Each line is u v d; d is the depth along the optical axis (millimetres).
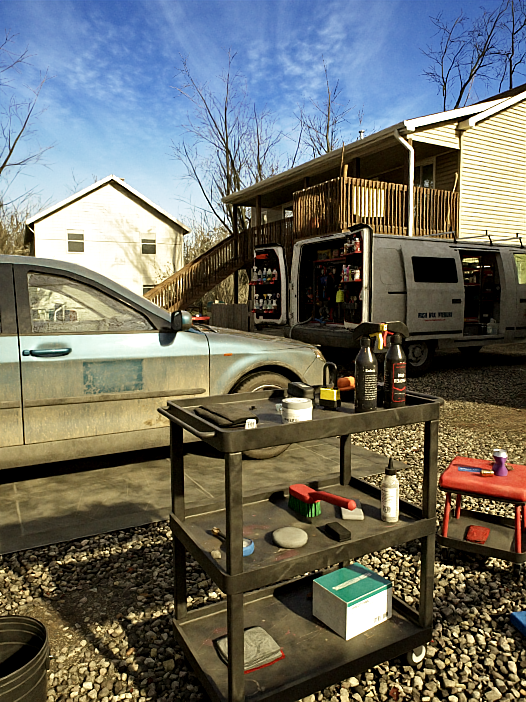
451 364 9113
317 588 1649
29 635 1358
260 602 1748
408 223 12276
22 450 2959
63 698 1496
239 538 1215
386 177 15342
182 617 1610
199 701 1492
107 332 3139
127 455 3844
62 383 3001
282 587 1806
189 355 3368
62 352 2960
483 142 13299
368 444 4152
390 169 15128
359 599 1566
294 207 13087
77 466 3598
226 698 1323
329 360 9177
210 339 3471
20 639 1366
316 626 1616
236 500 1203
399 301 7311
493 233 13757
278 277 8550
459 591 2055
